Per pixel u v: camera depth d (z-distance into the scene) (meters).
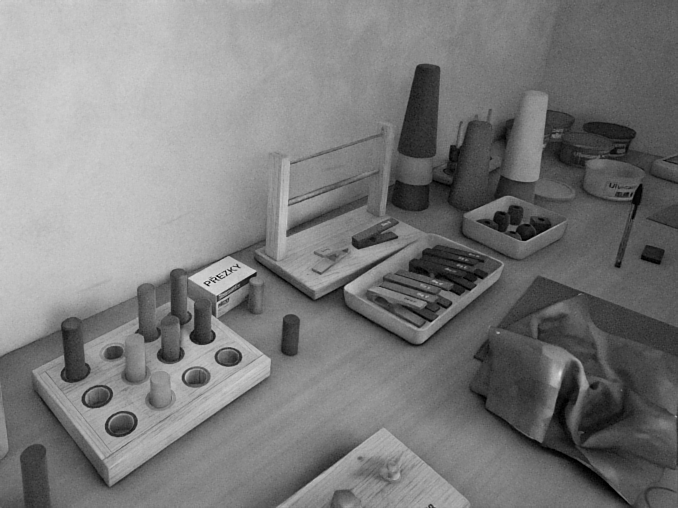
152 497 0.586
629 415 0.638
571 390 0.660
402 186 1.152
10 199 0.715
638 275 0.970
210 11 0.828
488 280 0.898
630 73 1.465
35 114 0.705
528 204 1.110
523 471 0.627
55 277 0.789
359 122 1.136
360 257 0.955
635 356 0.736
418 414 0.686
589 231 1.097
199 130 0.877
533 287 0.921
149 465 0.618
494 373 0.696
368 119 1.152
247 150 0.957
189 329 0.772
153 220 0.870
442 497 0.567
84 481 0.601
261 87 0.936
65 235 0.780
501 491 0.605
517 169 1.158
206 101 0.870
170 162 0.859
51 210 0.755
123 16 0.742
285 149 1.018
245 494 0.590
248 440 0.647
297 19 0.945
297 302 0.875
